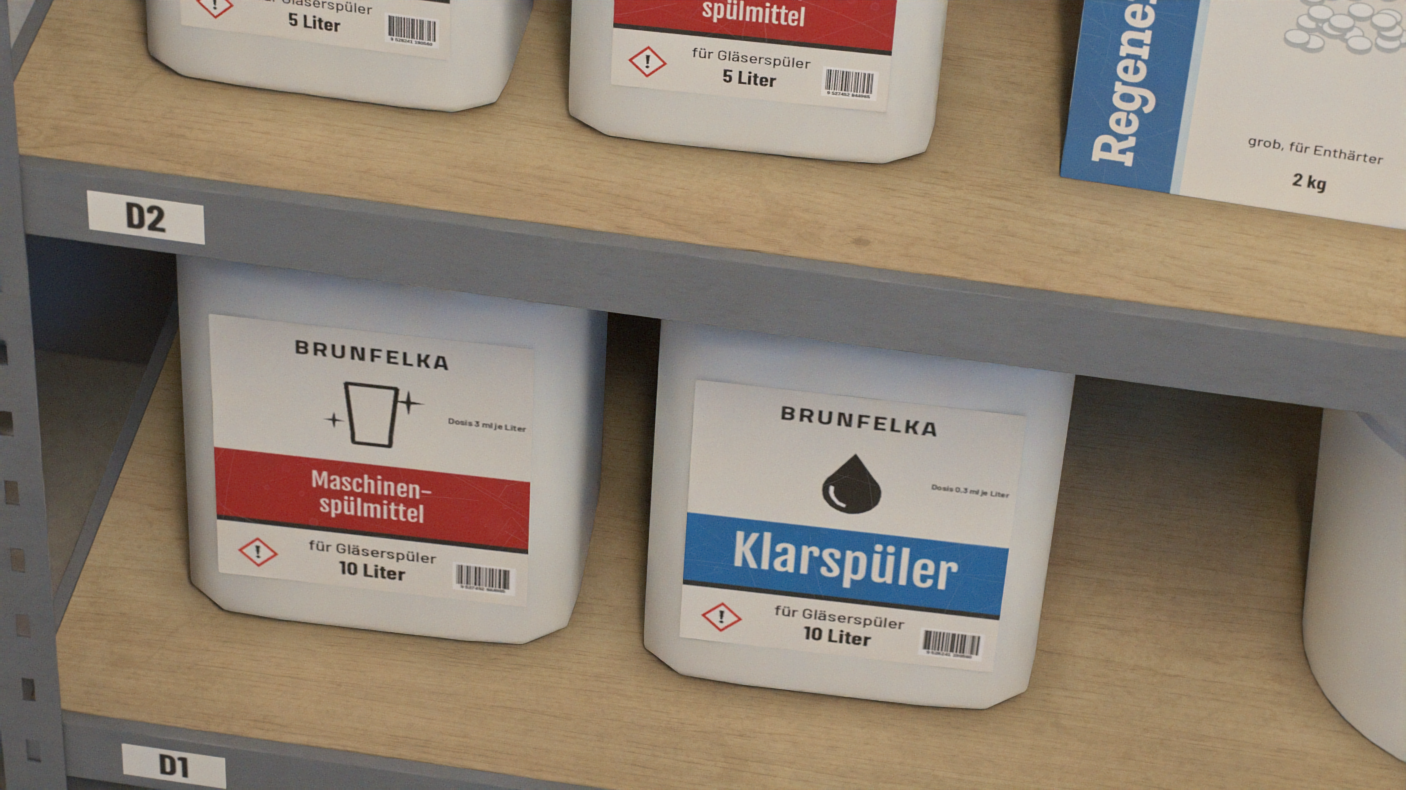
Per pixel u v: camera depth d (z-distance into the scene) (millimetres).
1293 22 1977
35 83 2086
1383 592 2249
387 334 2203
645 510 2451
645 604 2349
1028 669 2325
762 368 2175
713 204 2034
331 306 2196
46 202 2046
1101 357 2005
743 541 2258
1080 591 2414
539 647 2356
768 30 2009
